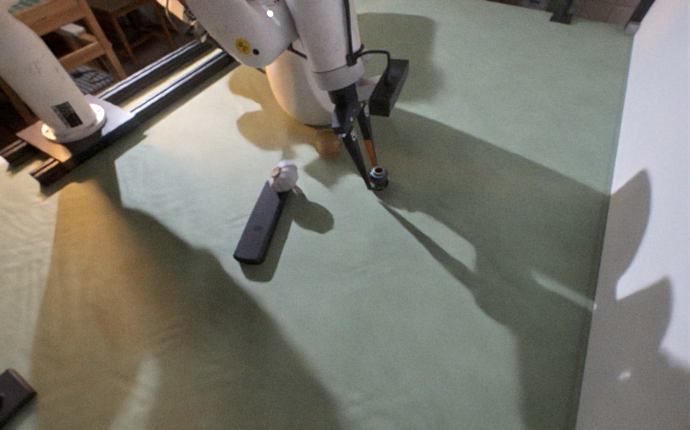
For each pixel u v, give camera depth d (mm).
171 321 496
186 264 555
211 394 436
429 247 563
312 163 693
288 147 725
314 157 704
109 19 2386
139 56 2846
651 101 632
